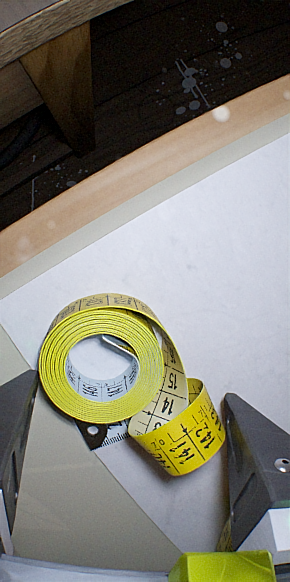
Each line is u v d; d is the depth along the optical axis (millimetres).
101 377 171
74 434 177
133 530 193
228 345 174
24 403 128
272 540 93
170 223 160
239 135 158
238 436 135
